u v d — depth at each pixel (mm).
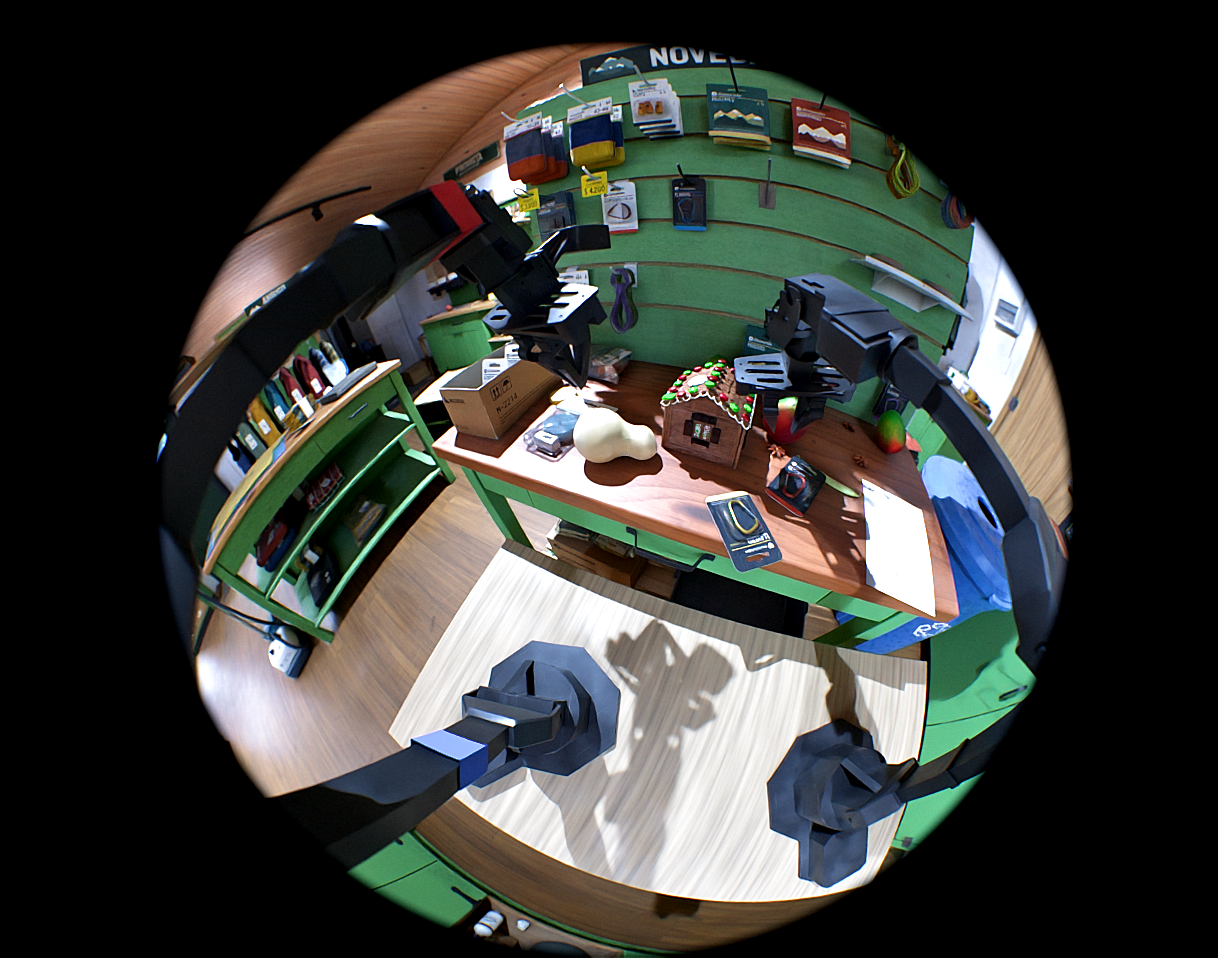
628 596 443
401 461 1606
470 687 345
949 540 365
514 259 154
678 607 423
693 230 360
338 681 762
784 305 178
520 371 466
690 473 381
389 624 1006
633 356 647
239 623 764
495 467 422
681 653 374
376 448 1128
